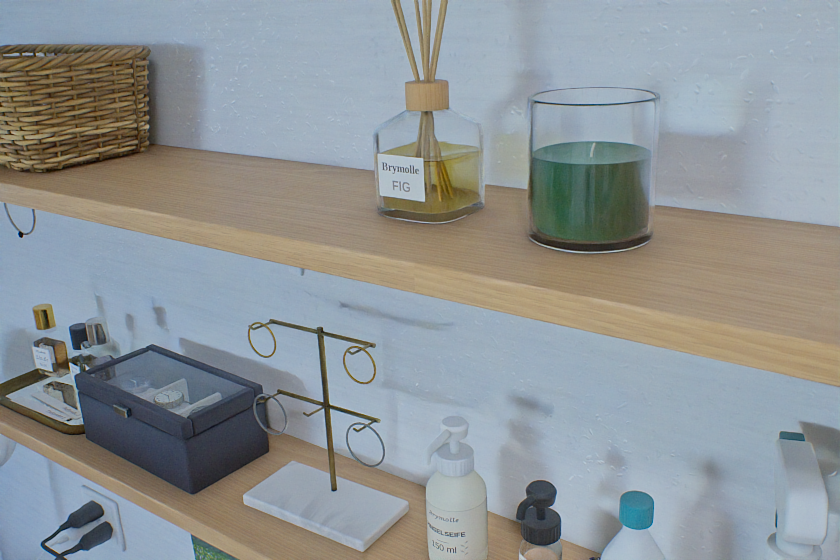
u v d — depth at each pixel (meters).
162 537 1.218
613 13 0.598
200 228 0.627
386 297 0.812
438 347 0.790
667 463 0.679
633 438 0.691
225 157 0.859
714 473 0.656
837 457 0.595
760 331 0.396
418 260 0.517
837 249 0.504
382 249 0.541
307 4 0.764
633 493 0.610
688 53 0.575
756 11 0.542
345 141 0.785
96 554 1.367
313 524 0.784
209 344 1.009
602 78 0.617
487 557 0.745
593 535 0.745
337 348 0.875
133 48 0.848
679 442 0.667
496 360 0.753
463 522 0.705
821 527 0.504
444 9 0.568
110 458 0.930
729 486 0.652
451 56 0.689
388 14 0.714
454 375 0.788
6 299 1.294
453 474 0.702
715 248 0.515
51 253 1.170
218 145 0.894
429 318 0.786
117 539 1.288
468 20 0.669
